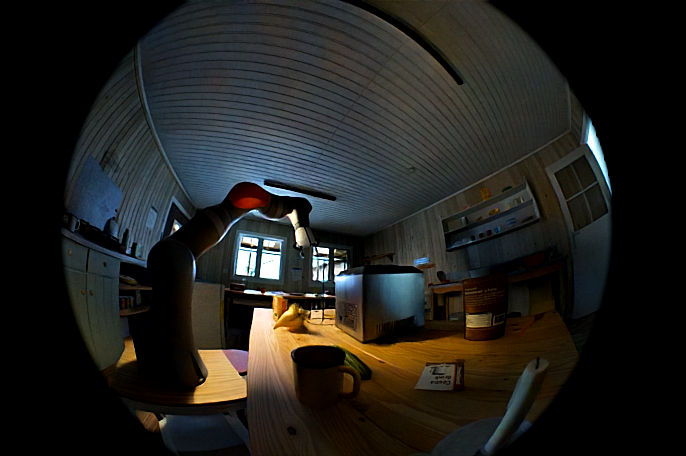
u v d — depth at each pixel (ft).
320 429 0.300
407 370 0.776
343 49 2.051
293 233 12.503
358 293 1.685
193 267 1.099
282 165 6.215
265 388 0.556
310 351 0.754
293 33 1.529
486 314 0.875
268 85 2.862
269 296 7.024
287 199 2.725
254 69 2.283
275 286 10.693
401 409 0.391
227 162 5.580
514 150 3.446
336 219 11.744
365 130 4.580
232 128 4.020
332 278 13.124
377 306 1.602
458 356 0.743
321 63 2.431
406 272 1.878
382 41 1.739
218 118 3.463
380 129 4.484
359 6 0.825
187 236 1.259
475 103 2.576
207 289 3.288
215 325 3.218
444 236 7.249
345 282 2.051
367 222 12.220
